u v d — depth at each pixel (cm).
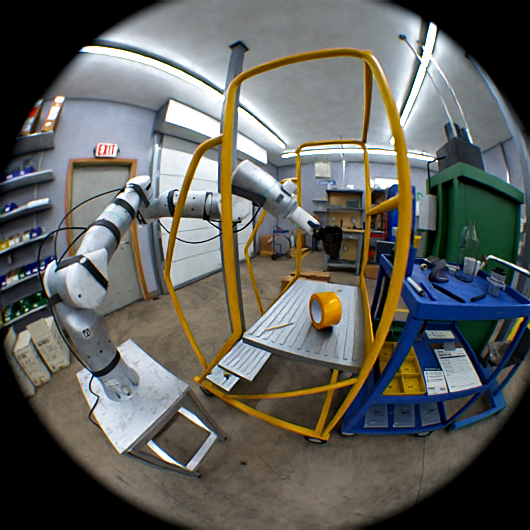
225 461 34.7
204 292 234.6
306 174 501.8
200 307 191.1
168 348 114.3
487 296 19.9
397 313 157.3
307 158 443.3
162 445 32.8
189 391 35.1
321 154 400.9
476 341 50.2
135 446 10.5
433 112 93.3
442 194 70.0
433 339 49.3
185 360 105.0
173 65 64.5
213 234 309.9
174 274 236.2
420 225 100.9
